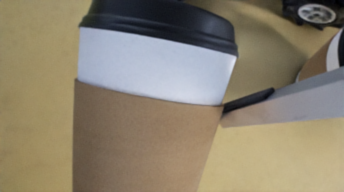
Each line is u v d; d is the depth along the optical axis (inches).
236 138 11.94
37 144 10.61
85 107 5.58
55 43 11.05
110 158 5.51
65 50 11.09
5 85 10.58
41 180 10.52
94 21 5.36
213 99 5.93
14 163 10.40
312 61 10.82
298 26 12.89
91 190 5.74
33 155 10.55
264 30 12.59
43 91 10.82
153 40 5.14
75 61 11.13
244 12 12.51
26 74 10.76
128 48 5.18
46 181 10.55
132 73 5.25
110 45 5.24
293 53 12.72
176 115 5.47
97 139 5.52
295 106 5.42
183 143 5.68
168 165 5.67
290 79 12.58
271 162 12.11
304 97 5.22
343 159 12.68
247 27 12.46
